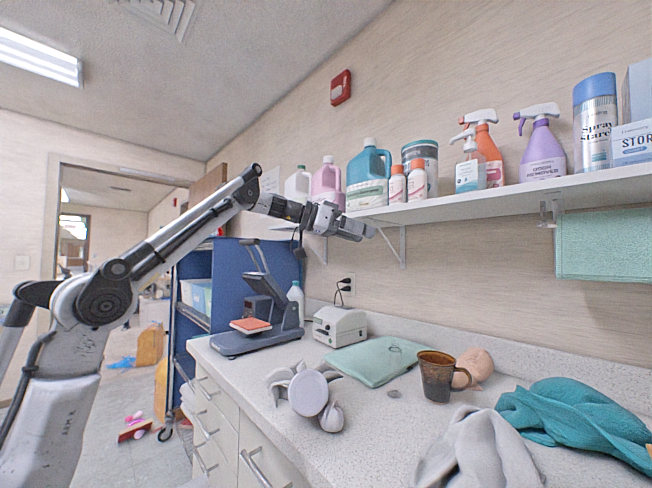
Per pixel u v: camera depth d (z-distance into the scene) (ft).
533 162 2.069
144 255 0.919
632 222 1.443
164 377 5.853
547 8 2.258
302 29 3.927
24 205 6.376
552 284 2.160
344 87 3.981
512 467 1.100
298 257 1.755
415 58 3.213
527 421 1.502
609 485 1.192
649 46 1.823
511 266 2.379
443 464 1.238
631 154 1.326
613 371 1.842
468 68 2.735
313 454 1.358
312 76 4.821
